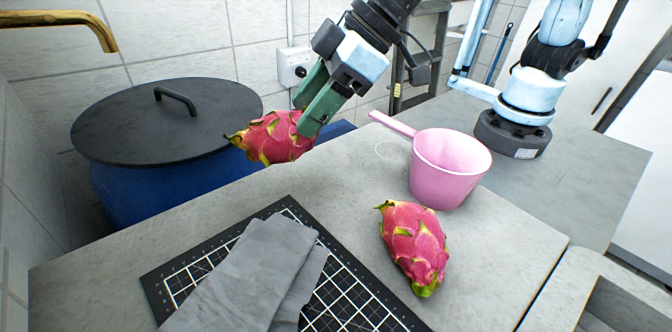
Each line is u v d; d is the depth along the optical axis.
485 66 2.106
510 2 1.850
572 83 1.429
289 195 0.467
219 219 0.425
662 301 0.364
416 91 1.790
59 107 0.718
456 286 0.362
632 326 0.382
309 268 0.364
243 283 0.328
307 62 1.057
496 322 0.330
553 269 0.400
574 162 0.649
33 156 0.574
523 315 0.343
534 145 0.625
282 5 0.955
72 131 0.561
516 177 0.596
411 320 0.324
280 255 0.360
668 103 1.090
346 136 0.617
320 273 0.362
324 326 0.314
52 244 0.471
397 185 0.504
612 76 1.314
